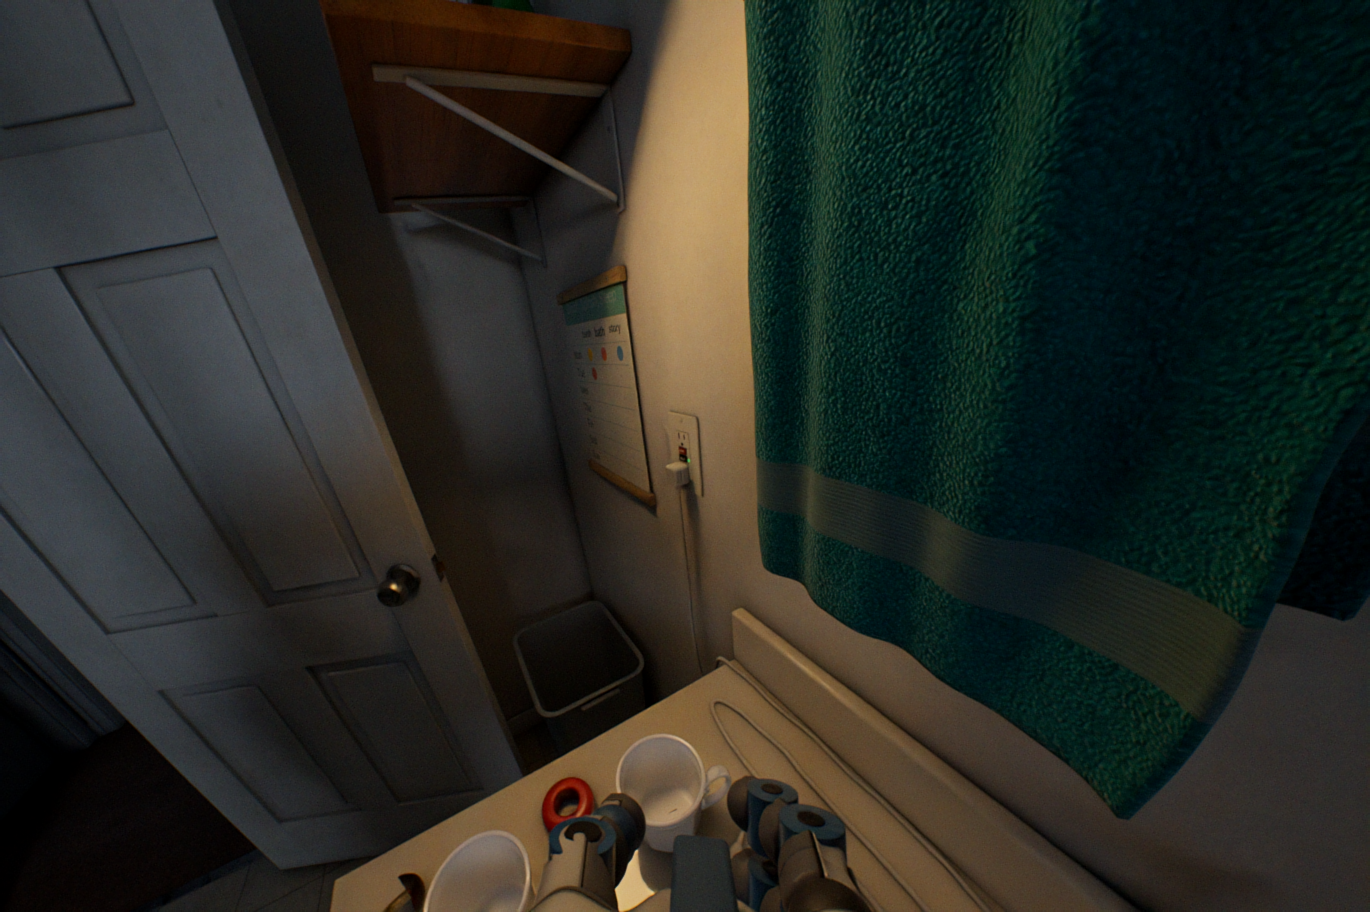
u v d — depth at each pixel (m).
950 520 0.189
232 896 1.073
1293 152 0.092
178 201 0.500
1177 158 0.106
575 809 0.423
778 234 0.226
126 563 0.695
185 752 0.891
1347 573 0.114
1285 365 0.101
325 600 0.763
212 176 0.493
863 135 0.168
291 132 0.736
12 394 0.570
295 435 0.643
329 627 0.788
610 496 0.917
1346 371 0.092
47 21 0.423
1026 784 0.279
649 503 0.700
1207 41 0.095
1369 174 0.085
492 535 1.181
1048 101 0.115
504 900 0.353
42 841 1.276
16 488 0.624
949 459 0.182
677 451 0.576
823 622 0.422
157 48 0.441
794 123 0.200
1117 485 0.141
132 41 0.436
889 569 0.228
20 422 0.586
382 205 0.698
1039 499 0.159
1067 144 0.115
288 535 0.705
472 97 0.439
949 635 0.207
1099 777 0.161
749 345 0.396
